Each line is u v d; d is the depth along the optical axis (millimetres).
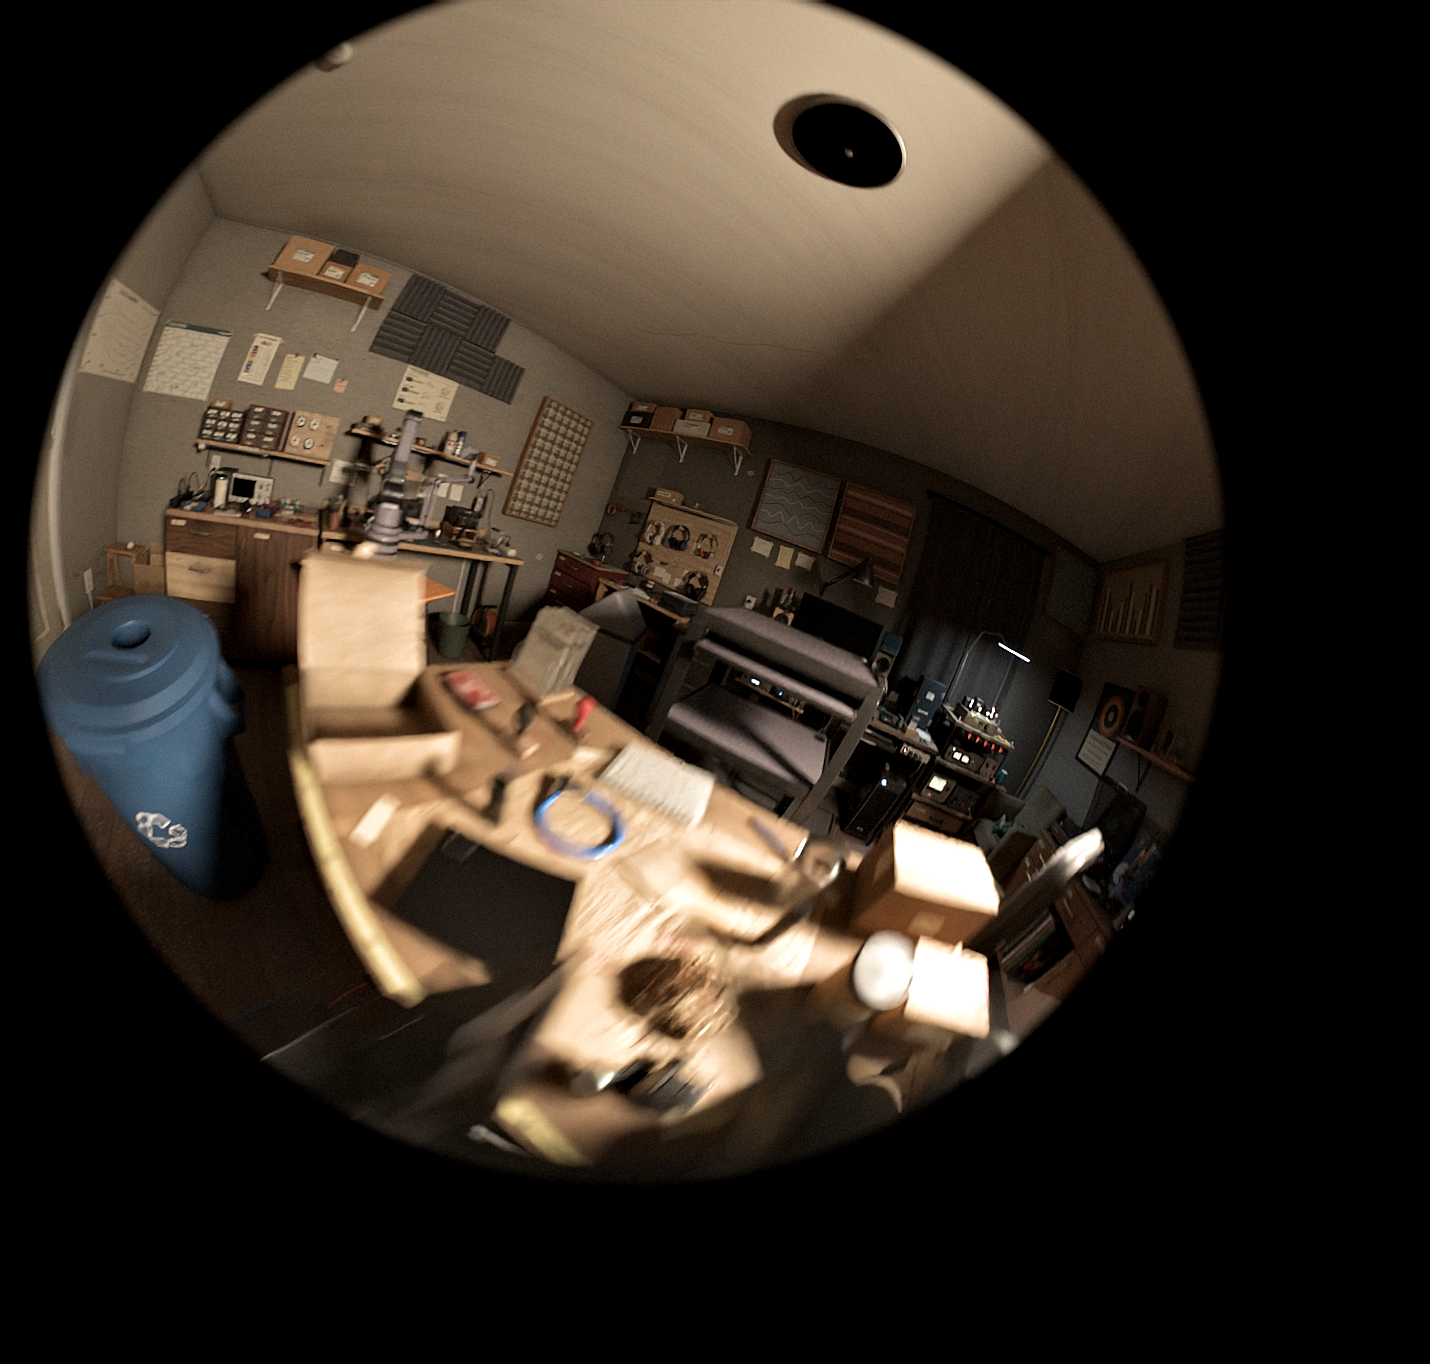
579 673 2148
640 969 173
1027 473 938
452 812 317
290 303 764
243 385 775
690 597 2856
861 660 1262
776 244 784
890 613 1994
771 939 203
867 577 1602
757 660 1107
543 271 1384
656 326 1798
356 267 888
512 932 180
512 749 488
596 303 1677
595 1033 91
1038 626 1139
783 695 1834
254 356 748
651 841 384
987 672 1403
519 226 968
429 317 1585
